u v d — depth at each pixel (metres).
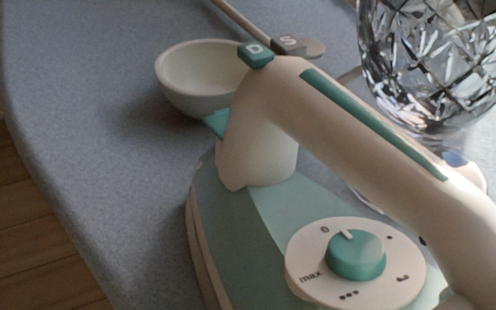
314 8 0.837
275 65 0.447
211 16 0.816
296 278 0.429
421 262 0.441
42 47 0.760
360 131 0.396
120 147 0.646
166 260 0.551
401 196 0.370
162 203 0.596
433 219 0.356
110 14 0.813
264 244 0.458
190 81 0.703
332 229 0.459
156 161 0.633
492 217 0.351
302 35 0.793
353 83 0.729
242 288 0.462
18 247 1.931
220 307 0.508
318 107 0.417
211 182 0.523
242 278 0.463
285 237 0.456
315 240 0.452
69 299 1.811
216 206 0.507
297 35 0.792
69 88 0.708
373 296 0.421
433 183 0.362
